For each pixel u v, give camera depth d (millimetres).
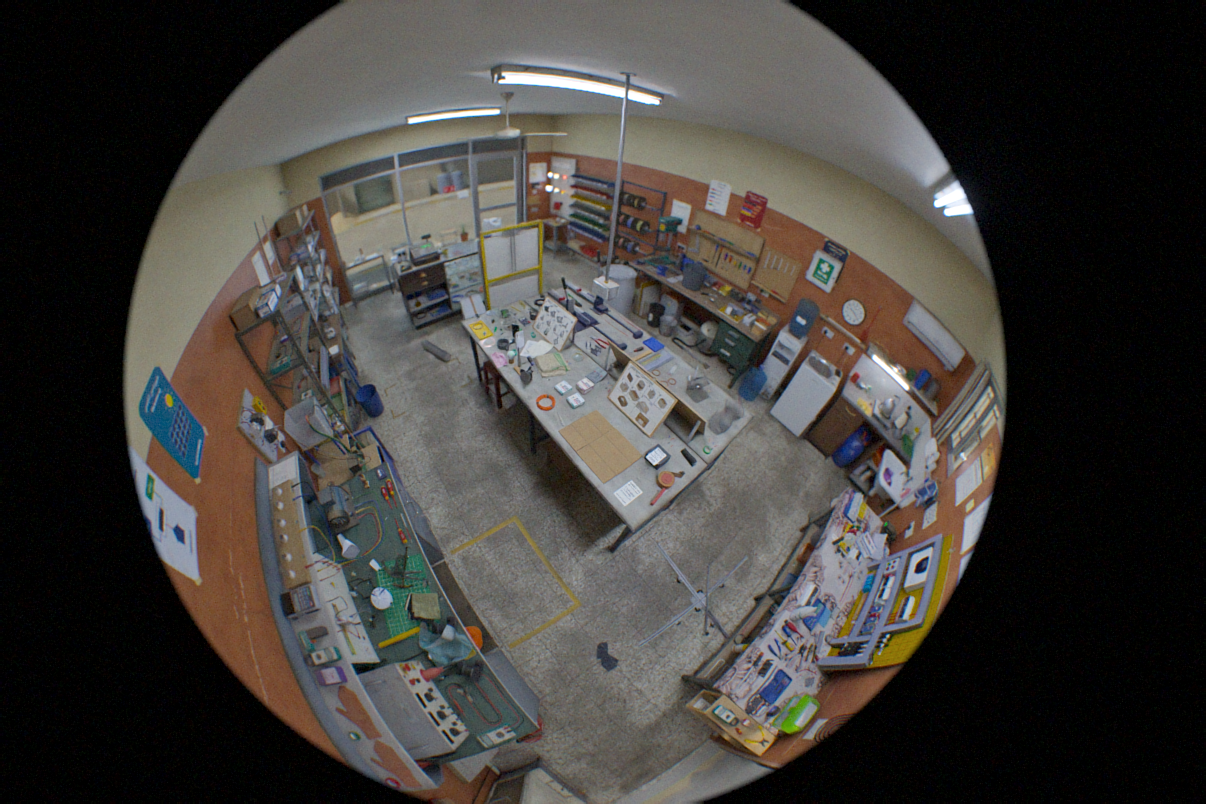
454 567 2052
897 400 2060
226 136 380
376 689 651
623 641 1700
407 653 990
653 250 4352
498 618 1802
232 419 973
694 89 1103
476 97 1905
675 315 4275
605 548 2238
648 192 3928
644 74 1008
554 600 1931
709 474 2718
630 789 703
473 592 1927
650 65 831
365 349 3824
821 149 1391
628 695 1382
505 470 2709
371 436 2847
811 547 1861
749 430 3094
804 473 2668
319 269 3085
